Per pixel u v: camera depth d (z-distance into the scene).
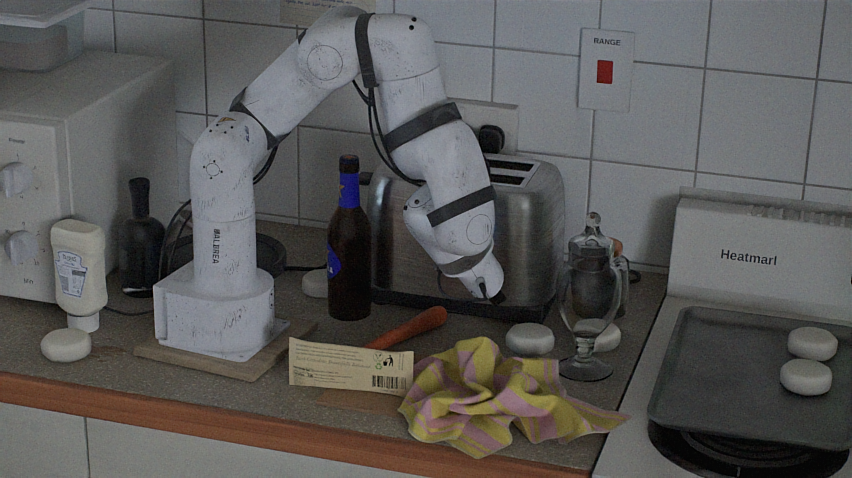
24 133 2.042
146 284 2.176
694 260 2.198
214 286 1.987
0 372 1.967
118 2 2.412
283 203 2.452
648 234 2.290
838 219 2.164
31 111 2.081
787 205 2.220
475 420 1.863
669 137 2.229
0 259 2.126
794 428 1.832
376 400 1.908
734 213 2.178
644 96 2.218
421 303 2.150
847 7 2.092
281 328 2.064
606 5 2.188
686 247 2.198
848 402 1.891
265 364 1.977
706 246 2.190
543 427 1.850
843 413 1.869
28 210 2.084
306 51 1.857
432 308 2.106
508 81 2.270
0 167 2.073
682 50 2.179
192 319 1.991
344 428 1.853
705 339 2.053
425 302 2.147
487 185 1.878
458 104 2.276
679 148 2.230
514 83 2.269
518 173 2.130
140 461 1.969
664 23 2.173
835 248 2.141
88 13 2.435
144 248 2.156
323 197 2.427
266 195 2.456
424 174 1.859
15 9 2.247
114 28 2.431
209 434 1.892
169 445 1.947
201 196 1.947
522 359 1.969
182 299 1.986
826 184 2.186
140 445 1.960
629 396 1.931
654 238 2.290
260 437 1.871
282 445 1.866
